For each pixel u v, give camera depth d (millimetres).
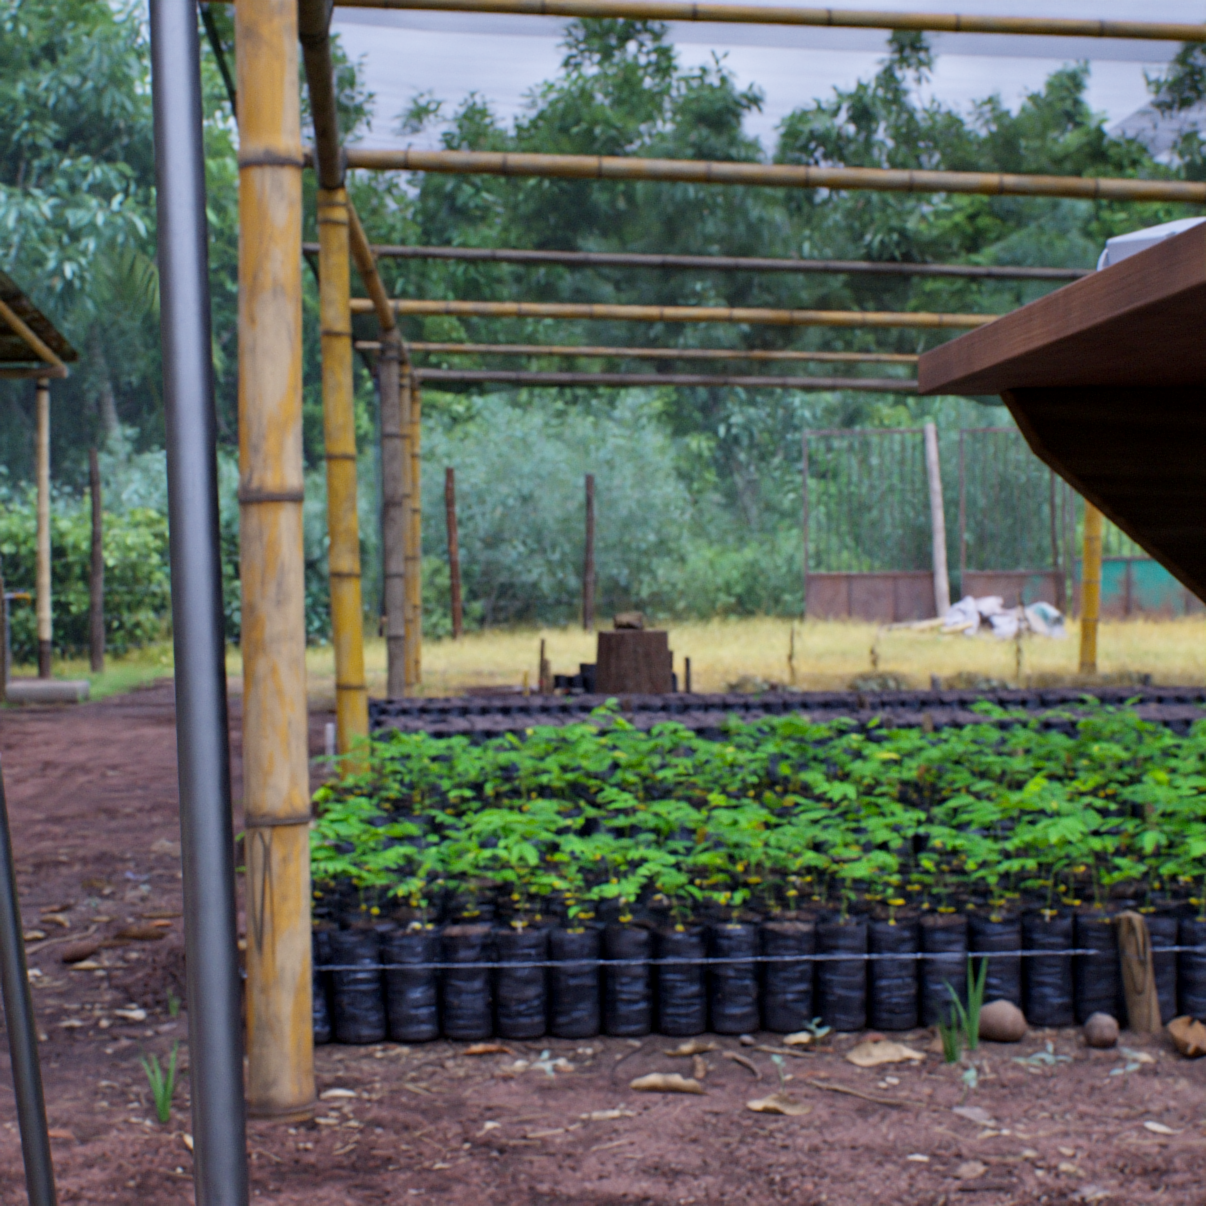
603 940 3627
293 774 3093
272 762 3081
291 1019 3091
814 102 6124
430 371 14467
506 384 14517
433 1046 3556
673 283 9858
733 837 4162
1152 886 4051
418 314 11098
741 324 11449
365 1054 3505
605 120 6459
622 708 9590
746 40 5521
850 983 3613
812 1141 2948
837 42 5523
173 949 4485
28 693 13007
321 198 7246
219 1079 255
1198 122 6271
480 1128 3034
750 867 4375
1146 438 1207
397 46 5662
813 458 40131
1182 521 1209
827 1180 2761
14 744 9975
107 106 34138
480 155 7300
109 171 33304
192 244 260
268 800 3081
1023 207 7883
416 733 8151
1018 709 8888
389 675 11116
